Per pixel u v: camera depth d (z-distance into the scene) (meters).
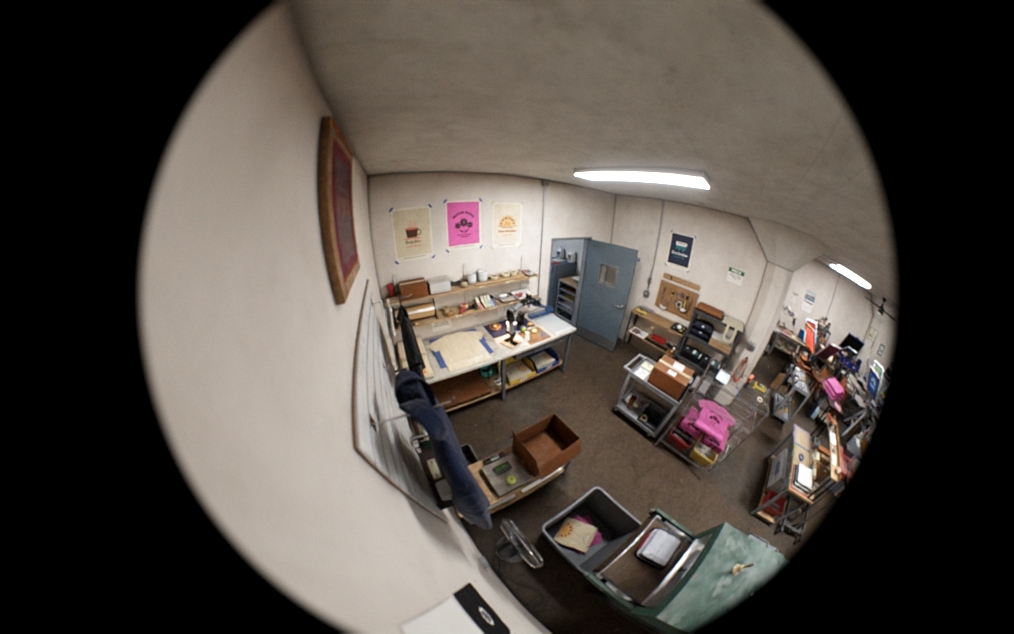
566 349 3.267
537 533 1.206
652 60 0.228
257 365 0.128
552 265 4.864
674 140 0.649
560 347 4.127
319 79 0.197
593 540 1.048
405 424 1.165
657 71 0.261
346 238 0.682
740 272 2.108
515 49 0.285
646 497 1.394
